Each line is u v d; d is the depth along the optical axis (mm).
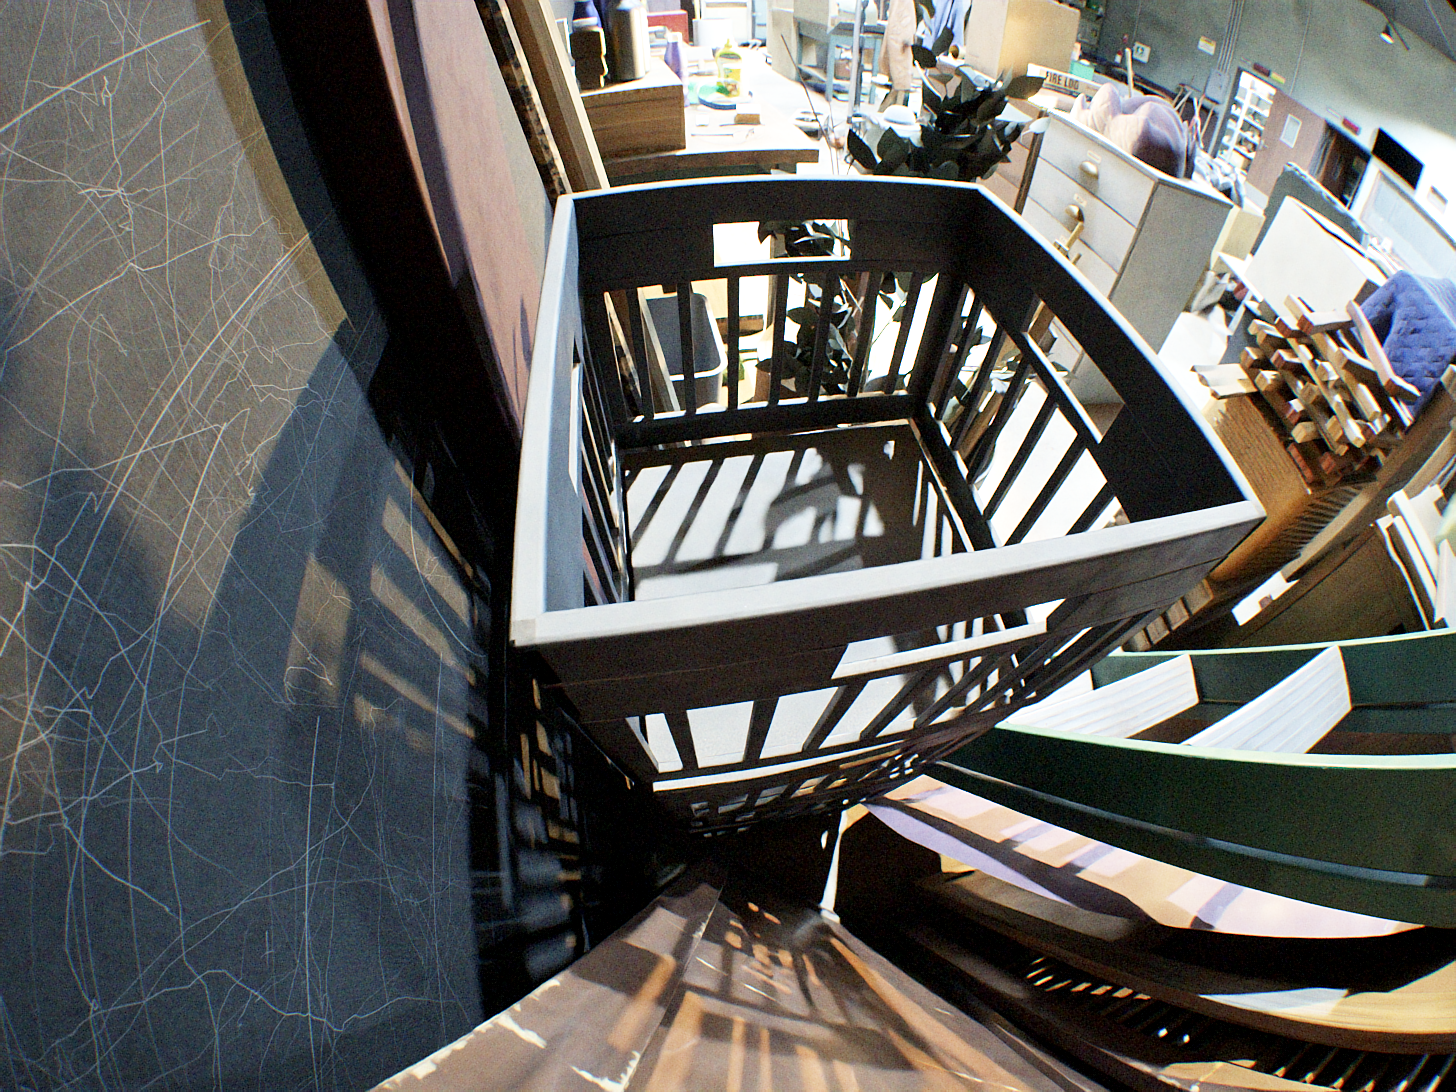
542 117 290
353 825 201
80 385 87
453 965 241
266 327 184
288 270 197
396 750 259
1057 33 1251
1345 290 963
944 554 471
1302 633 462
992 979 527
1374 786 134
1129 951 377
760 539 487
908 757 498
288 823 158
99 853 69
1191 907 288
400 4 184
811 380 507
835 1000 381
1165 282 1282
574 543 246
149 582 116
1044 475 1582
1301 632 464
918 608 169
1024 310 333
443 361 352
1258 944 243
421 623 322
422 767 283
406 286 298
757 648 176
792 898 958
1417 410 591
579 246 346
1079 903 398
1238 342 1730
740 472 530
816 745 335
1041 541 167
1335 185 3121
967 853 611
